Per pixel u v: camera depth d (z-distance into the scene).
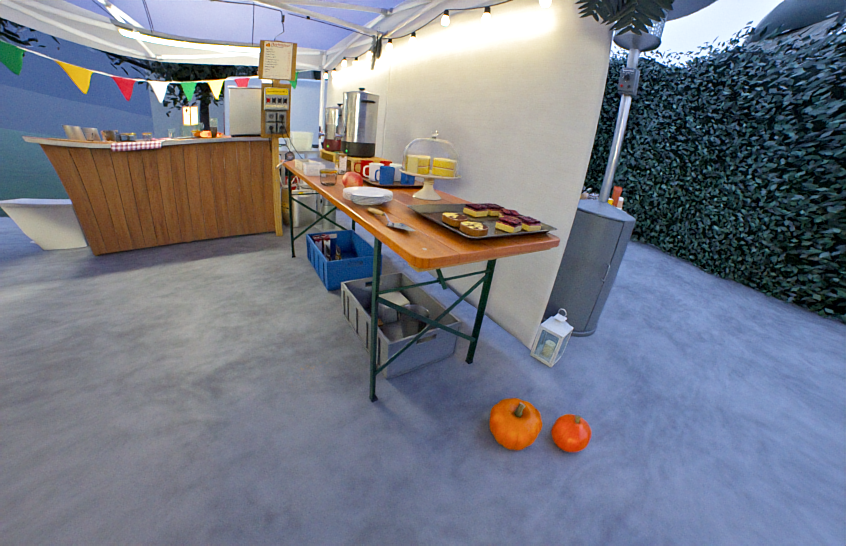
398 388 1.308
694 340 1.892
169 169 2.082
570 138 1.133
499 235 0.857
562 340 1.455
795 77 2.769
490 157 1.518
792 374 1.586
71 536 0.603
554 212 1.272
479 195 1.637
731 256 3.348
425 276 2.372
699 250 3.644
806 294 2.786
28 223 1.856
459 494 0.892
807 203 2.560
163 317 1.464
